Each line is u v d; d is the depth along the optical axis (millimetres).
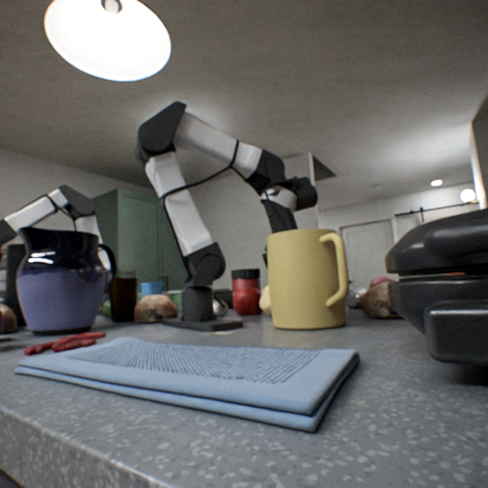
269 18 1700
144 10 998
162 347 328
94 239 628
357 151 3544
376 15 1711
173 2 1569
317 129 2987
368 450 123
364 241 5834
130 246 3347
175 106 609
